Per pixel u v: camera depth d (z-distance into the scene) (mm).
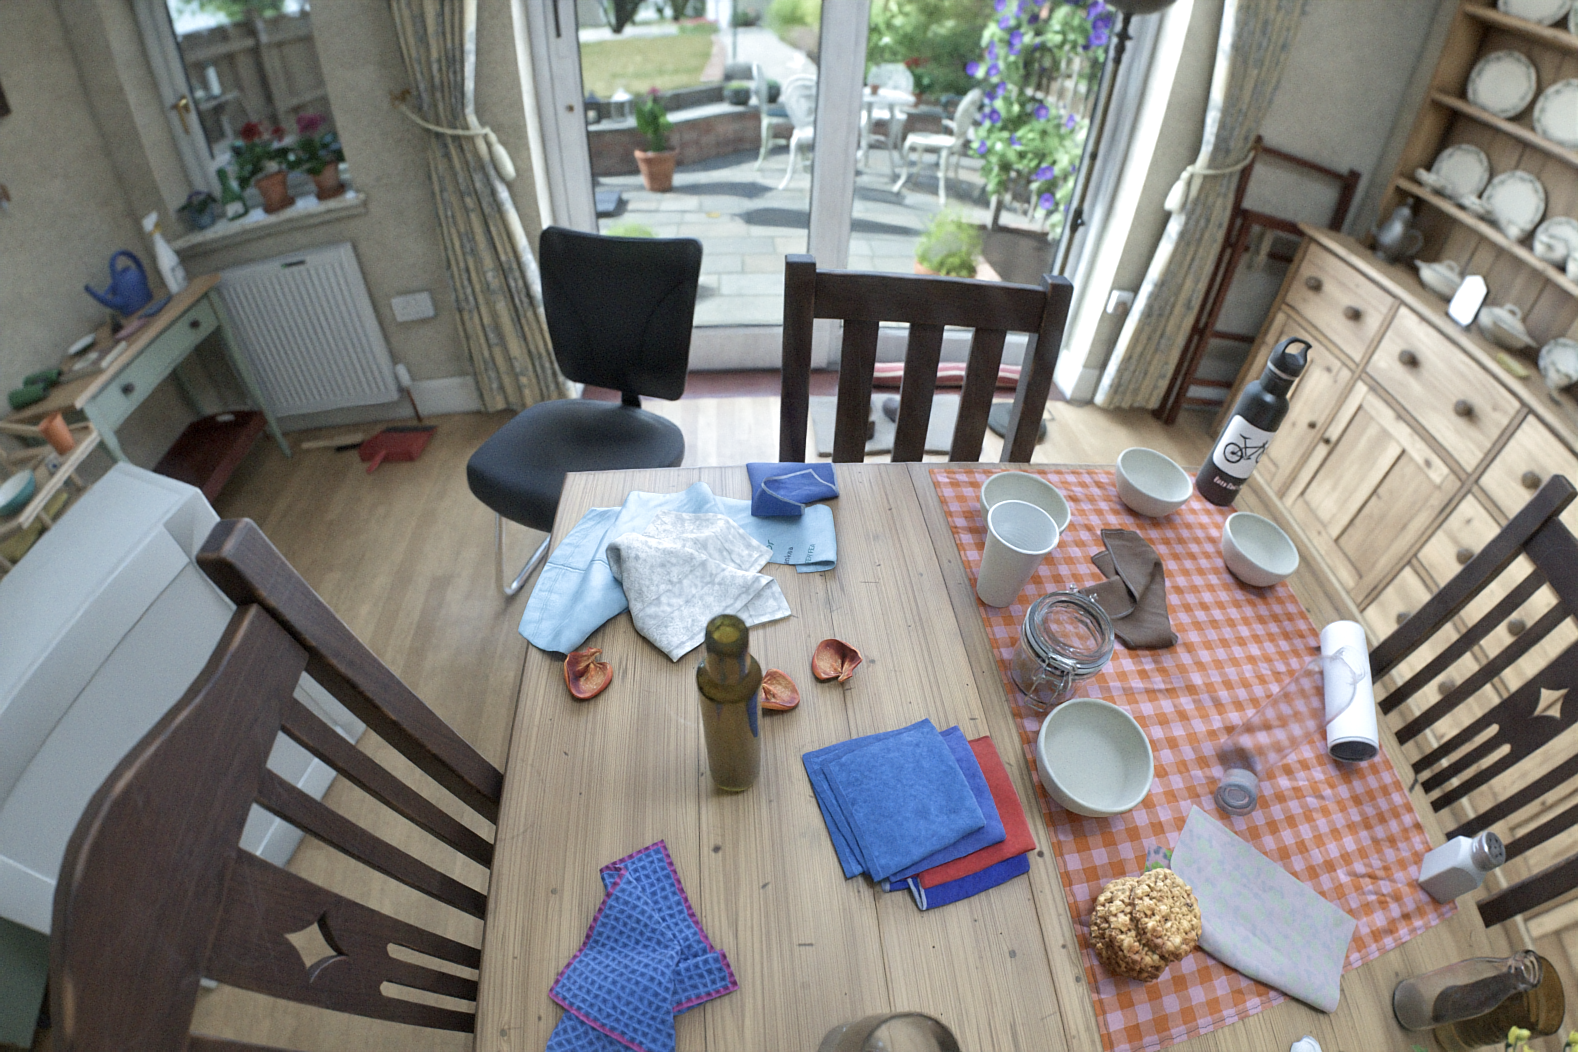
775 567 749
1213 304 1988
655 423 1464
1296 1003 411
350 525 1827
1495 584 1129
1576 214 889
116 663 714
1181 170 1714
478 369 1984
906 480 864
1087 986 445
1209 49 1394
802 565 750
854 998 446
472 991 463
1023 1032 423
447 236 1627
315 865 1129
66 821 620
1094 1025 423
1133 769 551
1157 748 597
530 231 1785
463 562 1738
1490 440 1117
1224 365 2332
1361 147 1556
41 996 702
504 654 1537
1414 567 1406
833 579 740
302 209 1533
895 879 499
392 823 1219
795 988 451
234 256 1623
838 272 807
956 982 454
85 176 1155
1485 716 524
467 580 1694
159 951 198
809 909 495
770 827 543
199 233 1523
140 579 741
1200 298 1947
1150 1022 419
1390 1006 391
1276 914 468
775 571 745
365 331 1850
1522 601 488
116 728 719
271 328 1767
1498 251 1190
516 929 467
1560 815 403
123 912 186
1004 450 1010
